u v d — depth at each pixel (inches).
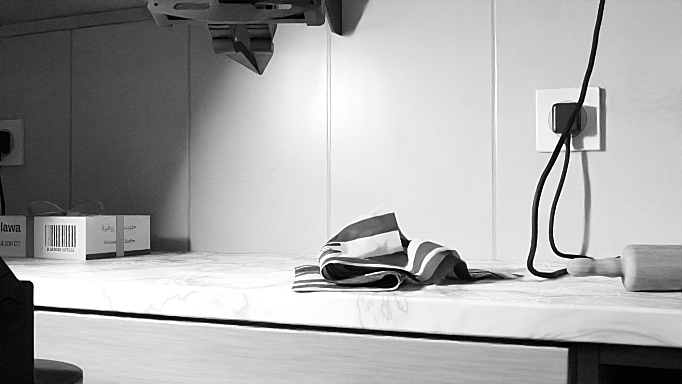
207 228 48.64
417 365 25.17
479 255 41.94
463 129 42.36
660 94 38.45
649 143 38.64
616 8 39.30
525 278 31.47
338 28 44.68
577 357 23.98
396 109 43.87
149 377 29.26
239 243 47.73
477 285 28.90
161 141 50.06
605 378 26.74
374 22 44.44
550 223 38.75
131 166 50.97
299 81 46.25
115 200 51.45
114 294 29.93
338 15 44.69
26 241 43.02
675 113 38.17
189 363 28.56
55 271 34.64
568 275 32.66
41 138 54.04
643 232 38.70
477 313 24.42
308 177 45.96
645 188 38.69
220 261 40.74
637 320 22.57
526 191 41.00
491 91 41.78
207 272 34.35
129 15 50.94
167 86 49.93
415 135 43.42
